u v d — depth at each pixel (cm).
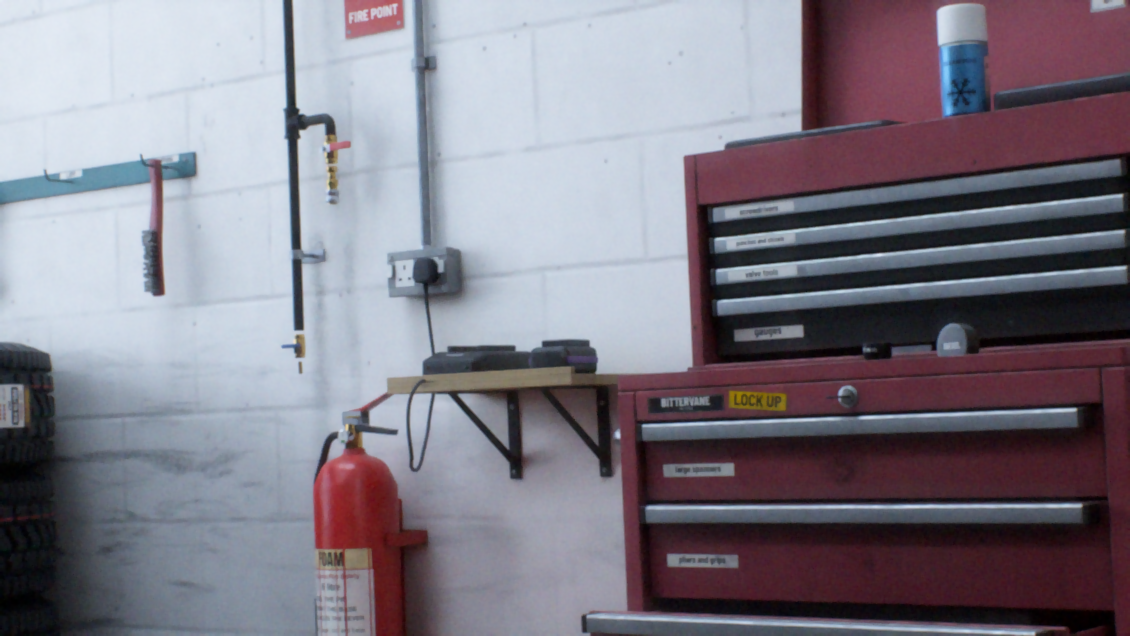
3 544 390.4
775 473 244.0
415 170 378.1
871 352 242.0
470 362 341.2
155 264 410.7
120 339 424.1
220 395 406.7
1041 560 221.6
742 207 264.6
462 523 369.9
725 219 266.4
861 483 236.3
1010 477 224.1
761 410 244.0
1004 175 240.6
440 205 374.4
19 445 396.7
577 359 336.5
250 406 401.8
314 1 393.8
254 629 400.0
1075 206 234.8
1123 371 214.6
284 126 397.8
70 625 431.5
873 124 257.3
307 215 393.8
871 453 235.5
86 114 431.6
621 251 350.6
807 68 296.7
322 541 365.8
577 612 354.6
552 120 359.8
